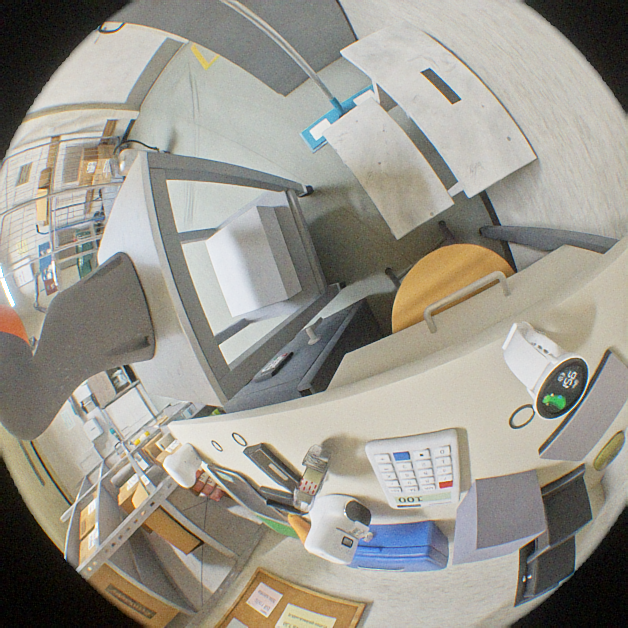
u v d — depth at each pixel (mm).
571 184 164
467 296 381
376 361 311
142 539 488
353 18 322
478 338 157
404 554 199
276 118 789
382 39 211
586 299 92
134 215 260
